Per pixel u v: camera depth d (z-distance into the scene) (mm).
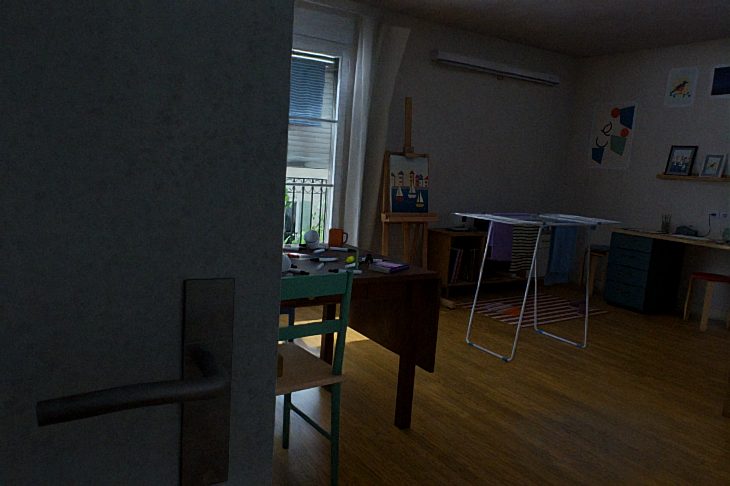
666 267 5064
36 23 358
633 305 5038
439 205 5368
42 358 392
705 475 2309
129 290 413
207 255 437
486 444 2443
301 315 4239
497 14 4607
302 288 1762
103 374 414
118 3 379
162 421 441
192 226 427
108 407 360
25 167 368
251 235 451
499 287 5750
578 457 2385
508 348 3789
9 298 376
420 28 4913
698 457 2457
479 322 4383
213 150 425
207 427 456
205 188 427
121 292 410
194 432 451
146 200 408
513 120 5721
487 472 2218
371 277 2266
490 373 3300
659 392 3184
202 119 418
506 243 3939
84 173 386
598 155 5939
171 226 420
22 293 380
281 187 457
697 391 3240
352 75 4622
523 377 3272
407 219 4661
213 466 464
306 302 2172
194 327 437
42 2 358
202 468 460
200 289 434
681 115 5197
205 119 419
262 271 461
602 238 5924
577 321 4616
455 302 4981
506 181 5811
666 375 3472
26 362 388
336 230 2939
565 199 6309
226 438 466
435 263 5109
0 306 375
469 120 5398
